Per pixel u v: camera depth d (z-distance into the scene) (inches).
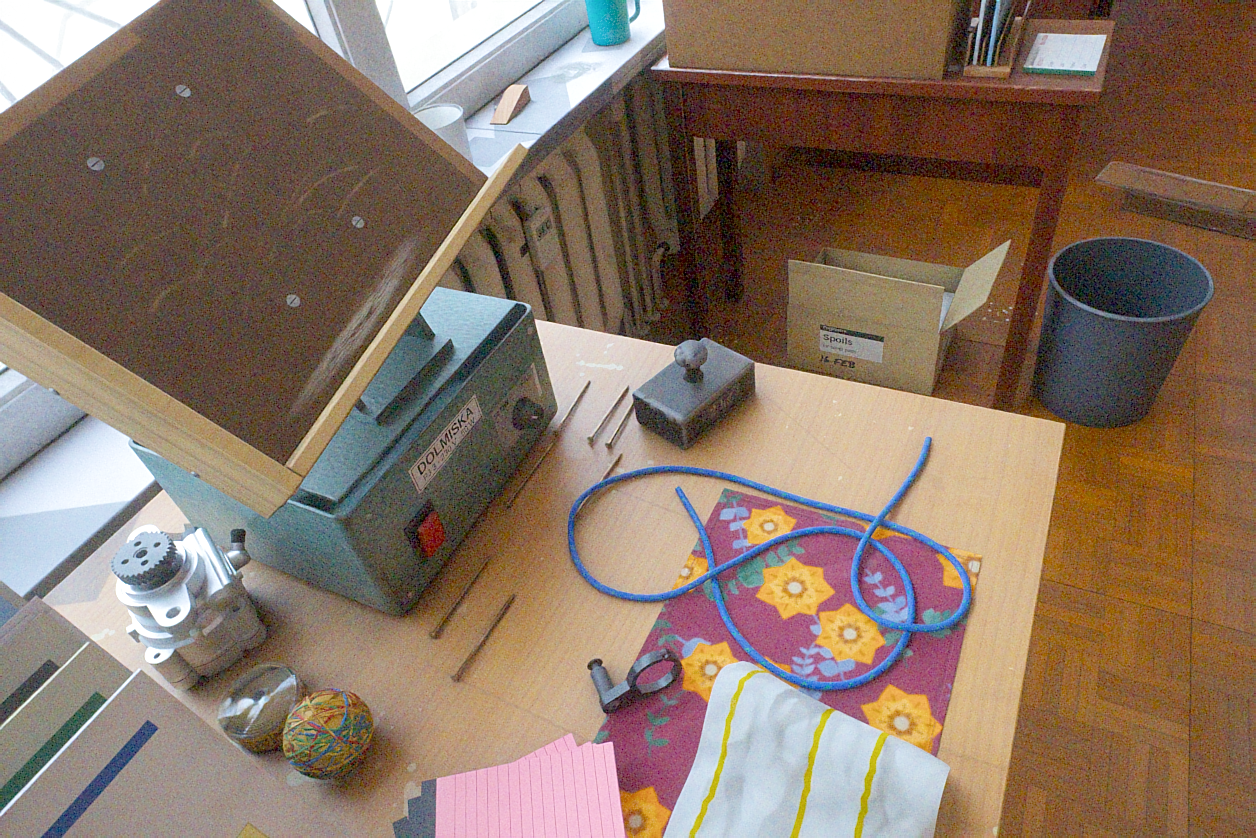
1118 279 65.77
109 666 16.47
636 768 21.35
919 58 51.74
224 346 21.28
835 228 91.06
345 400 20.46
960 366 72.29
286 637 25.85
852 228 90.62
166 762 15.88
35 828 14.14
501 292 54.84
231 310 21.69
